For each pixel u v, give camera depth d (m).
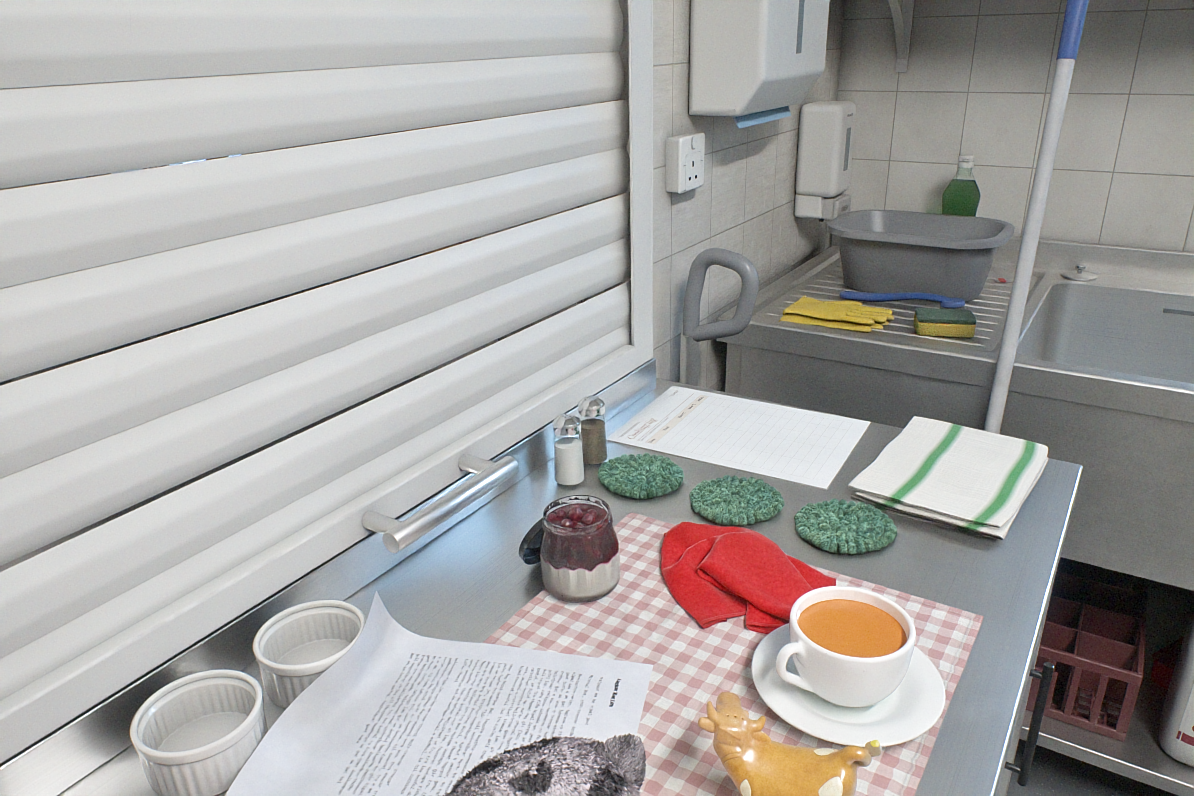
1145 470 1.317
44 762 0.612
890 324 1.573
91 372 0.613
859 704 0.656
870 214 1.869
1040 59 1.758
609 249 1.170
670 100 1.351
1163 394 1.262
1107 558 1.392
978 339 1.488
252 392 0.731
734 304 1.725
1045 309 1.735
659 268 1.429
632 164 1.131
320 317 0.771
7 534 0.583
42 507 0.599
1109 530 1.376
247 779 0.625
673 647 0.758
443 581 0.861
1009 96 1.811
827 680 0.648
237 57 0.677
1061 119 1.258
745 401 1.250
